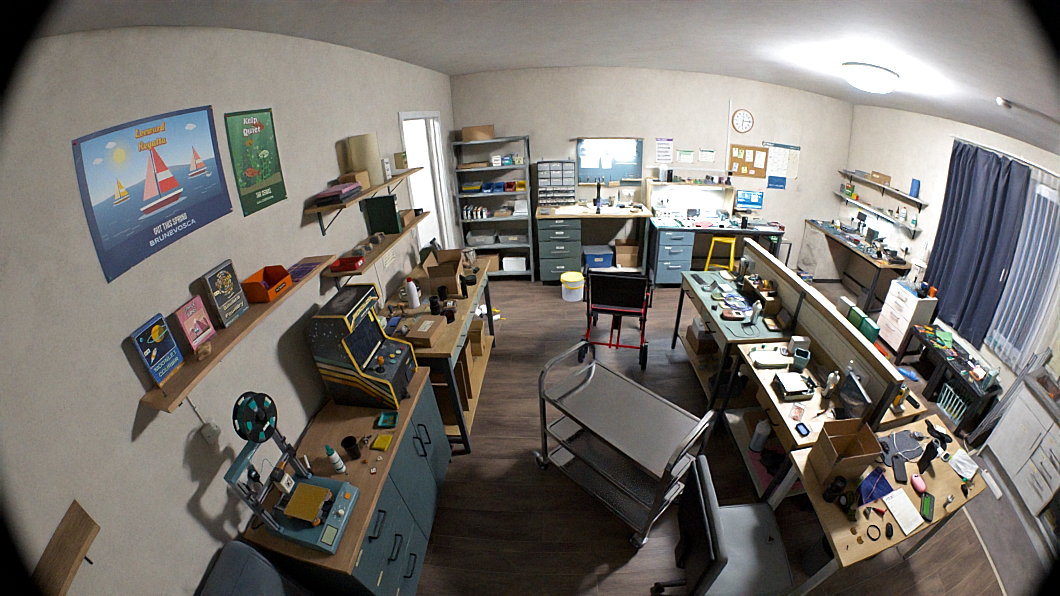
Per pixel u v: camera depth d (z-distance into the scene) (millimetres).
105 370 525
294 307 1471
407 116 2648
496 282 4609
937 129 2098
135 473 564
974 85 783
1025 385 1021
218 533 832
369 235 2198
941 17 454
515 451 2324
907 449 1110
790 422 1420
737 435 1998
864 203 3474
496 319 3798
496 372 3064
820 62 1821
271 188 1272
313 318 1361
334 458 1220
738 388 2331
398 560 1289
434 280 2412
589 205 4282
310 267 1407
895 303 2705
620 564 1596
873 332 1392
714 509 986
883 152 3074
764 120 3734
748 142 3898
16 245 216
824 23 1056
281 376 1355
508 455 2296
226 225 1038
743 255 2657
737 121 3766
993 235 1560
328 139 1660
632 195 4289
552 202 4379
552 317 3808
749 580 1057
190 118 777
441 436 2032
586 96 3802
